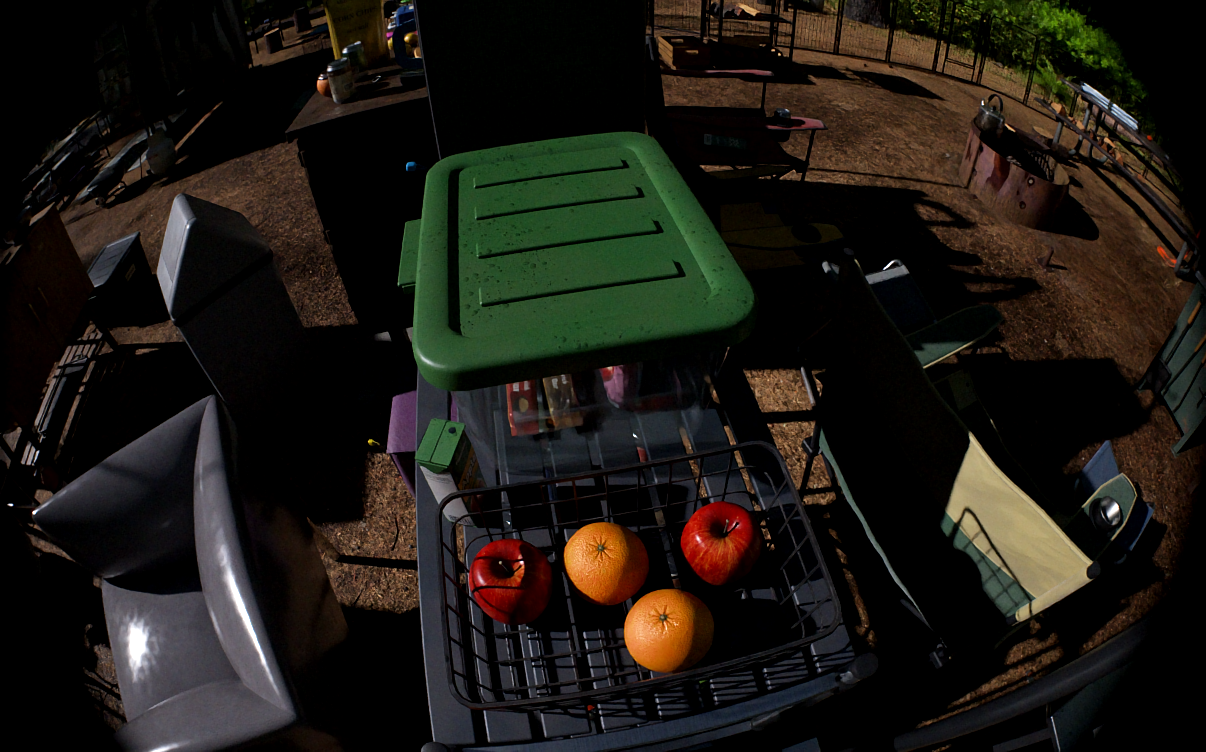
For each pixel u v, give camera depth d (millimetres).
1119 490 806
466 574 484
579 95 775
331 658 781
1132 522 935
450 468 474
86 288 1751
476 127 786
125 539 797
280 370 1636
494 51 700
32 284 1313
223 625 651
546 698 345
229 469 817
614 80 770
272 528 873
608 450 619
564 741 413
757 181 2772
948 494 668
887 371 772
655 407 657
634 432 967
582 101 784
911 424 728
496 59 708
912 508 760
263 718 534
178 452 861
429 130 1290
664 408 656
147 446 840
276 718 538
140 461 824
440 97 739
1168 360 1510
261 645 609
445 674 451
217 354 1410
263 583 701
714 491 580
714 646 468
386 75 1386
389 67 1446
